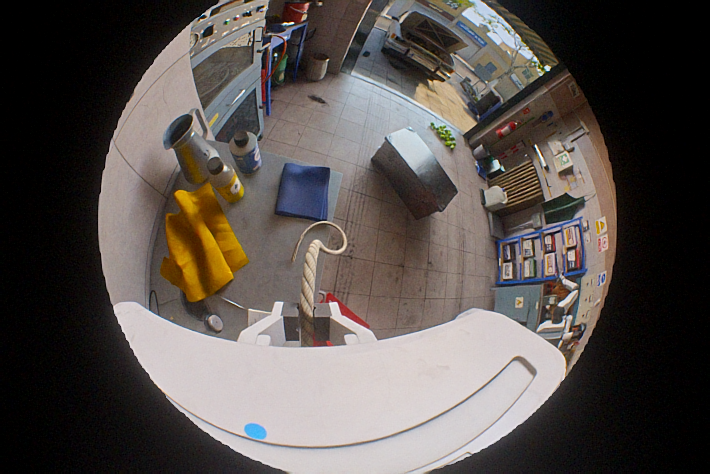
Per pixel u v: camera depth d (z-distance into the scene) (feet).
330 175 1.631
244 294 1.103
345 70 6.261
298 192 1.451
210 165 0.802
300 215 1.410
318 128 5.030
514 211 7.026
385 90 7.050
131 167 0.378
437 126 7.751
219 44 0.826
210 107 1.541
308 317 0.276
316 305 0.298
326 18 3.293
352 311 4.013
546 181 5.099
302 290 0.295
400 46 6.913
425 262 5.180
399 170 4.801
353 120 5.652
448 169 6.948
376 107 6.343
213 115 1.710
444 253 5.583
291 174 1.425
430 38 7.169
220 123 1.996
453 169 7.119
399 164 4.665
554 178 4.670
